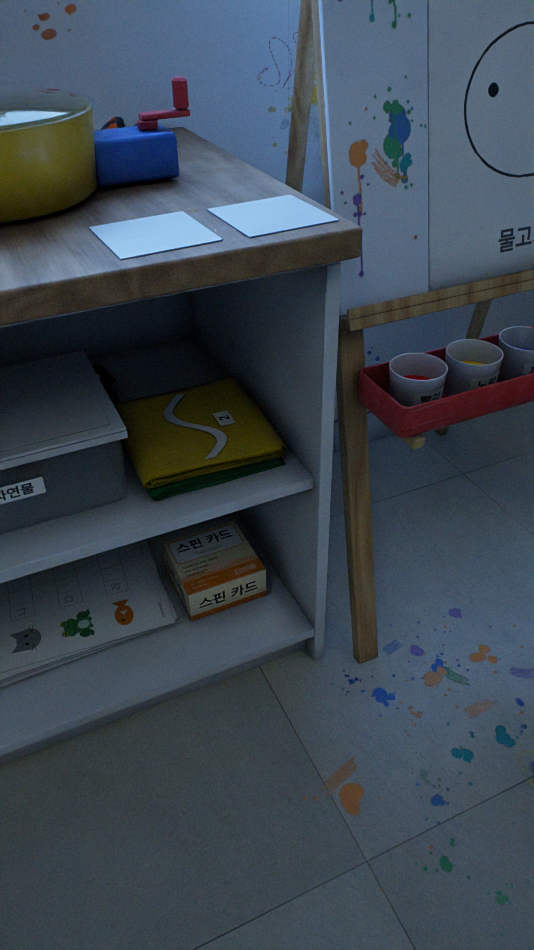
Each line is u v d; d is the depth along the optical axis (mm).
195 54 1043
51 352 1179
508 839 908
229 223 705
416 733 1031
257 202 759
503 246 931
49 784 978
